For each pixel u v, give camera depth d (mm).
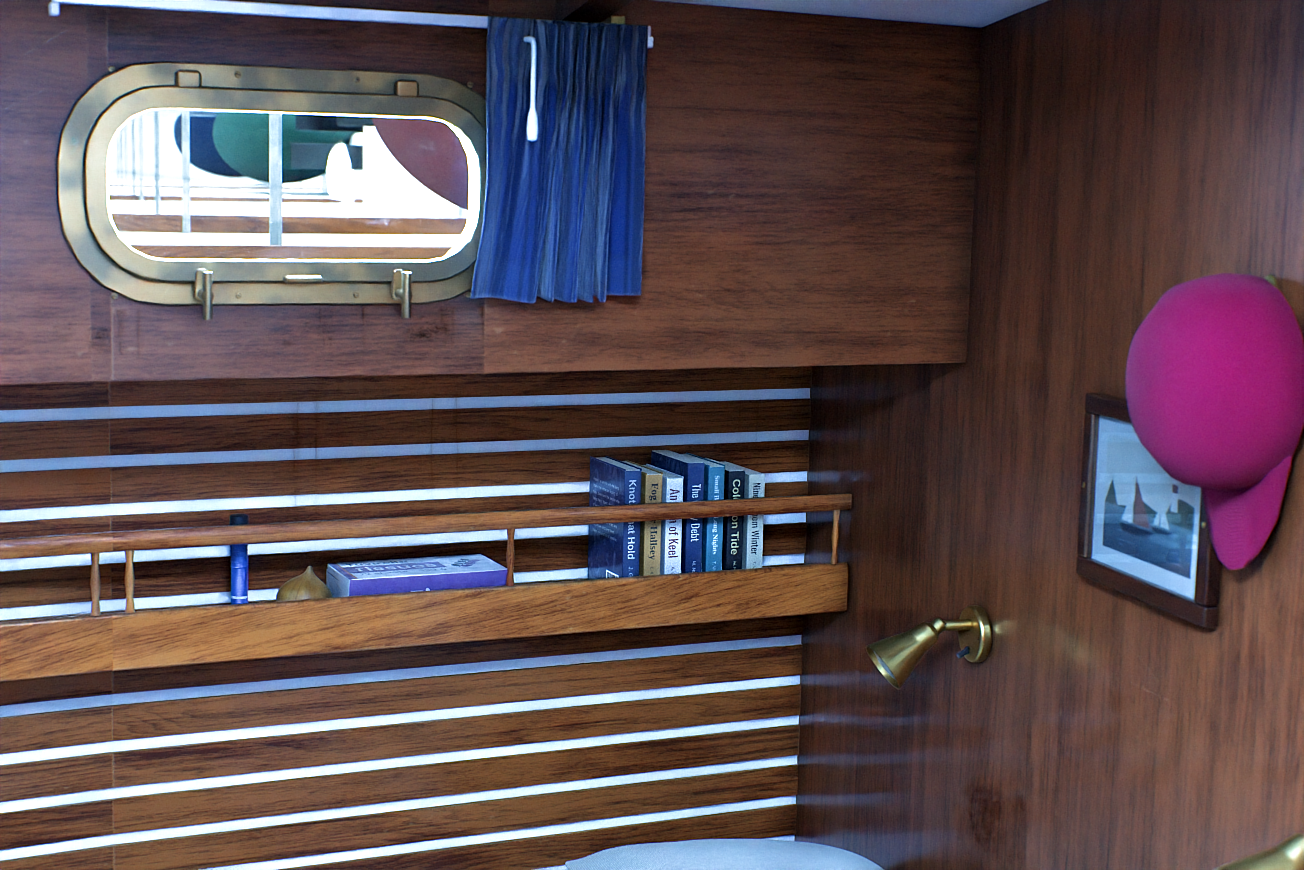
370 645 2543
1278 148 1795
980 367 2404
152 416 2576
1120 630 2082
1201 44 1918
